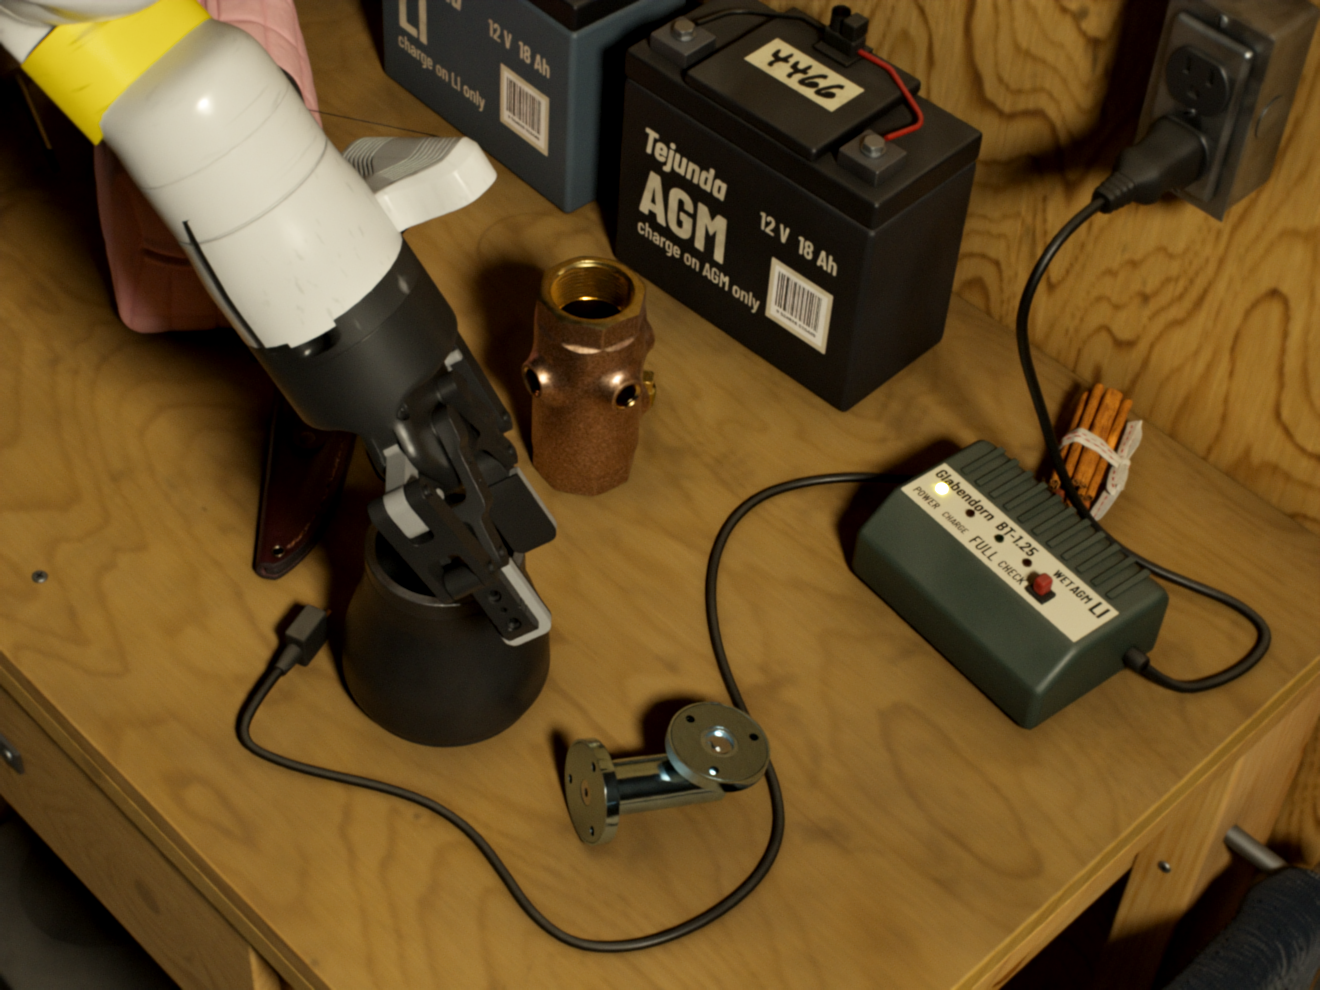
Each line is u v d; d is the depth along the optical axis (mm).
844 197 1175
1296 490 1222
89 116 871
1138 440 1243
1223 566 1205
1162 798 1103
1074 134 1215
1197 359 1228
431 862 1059
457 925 1037
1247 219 1156
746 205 1234
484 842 1062
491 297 1319
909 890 1061
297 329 896
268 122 867
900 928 1047
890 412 1271
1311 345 1166
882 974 1030
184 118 852
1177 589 1193
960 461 1175
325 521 1189
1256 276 1170
